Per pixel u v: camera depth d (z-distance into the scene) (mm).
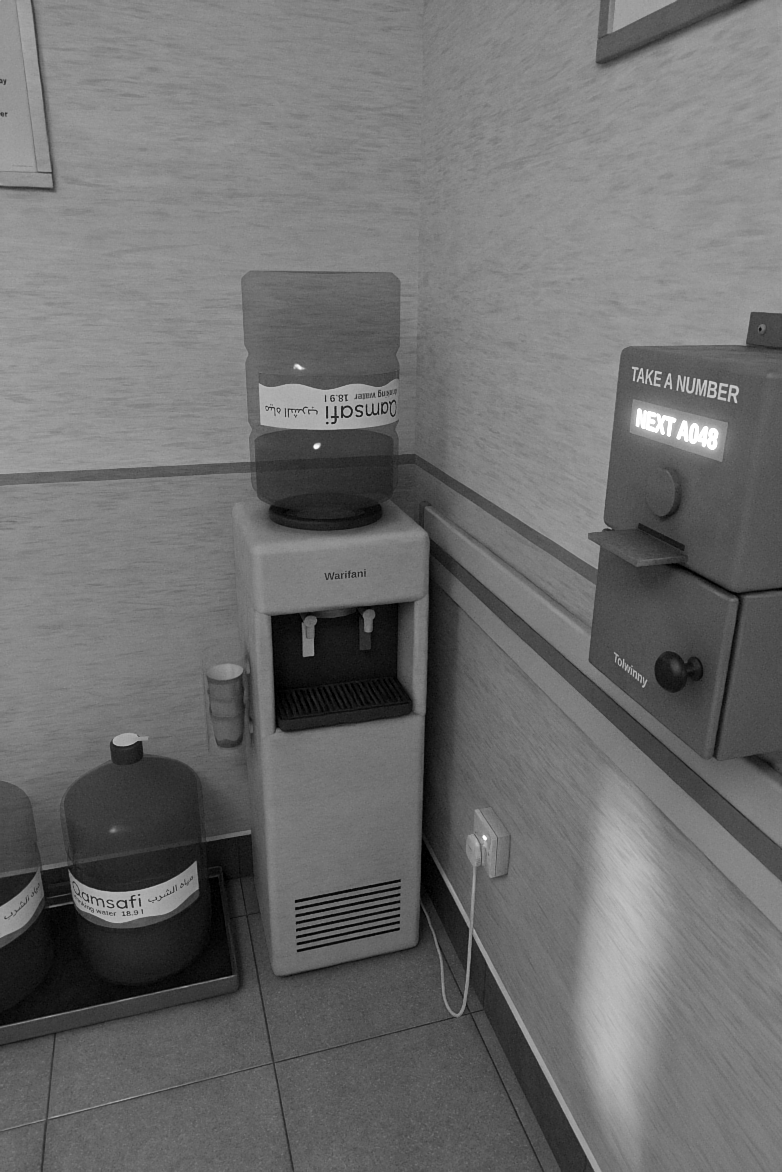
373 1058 1544
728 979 890
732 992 885
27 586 1625
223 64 1424
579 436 1090
